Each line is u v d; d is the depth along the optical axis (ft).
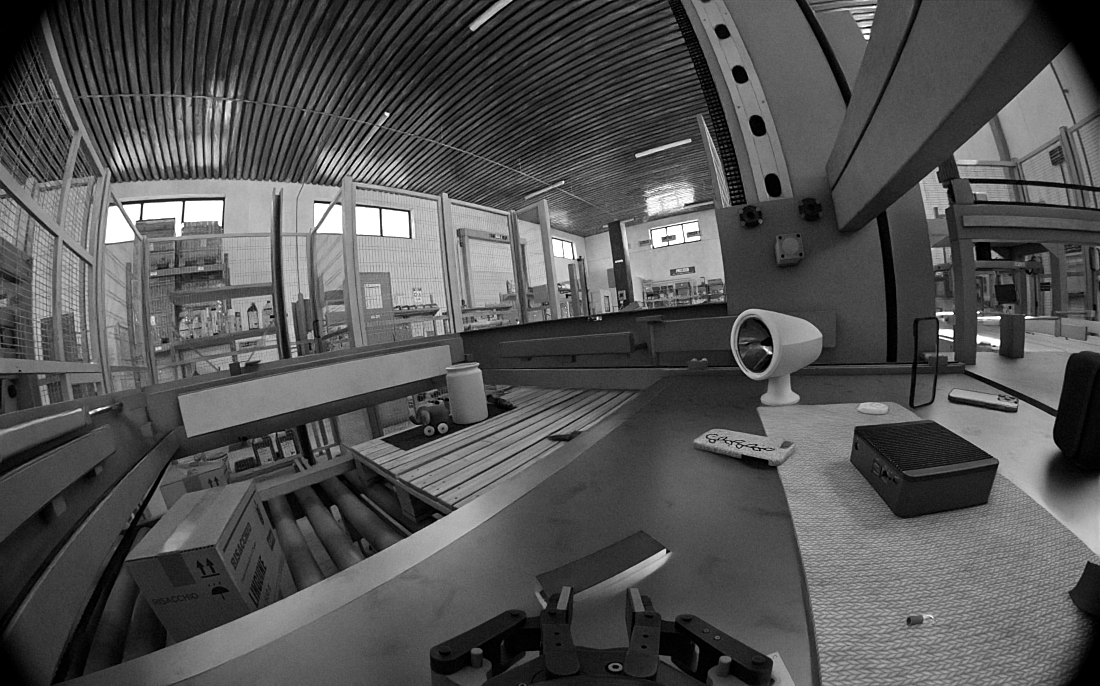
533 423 3.601
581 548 0.859
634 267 48.554
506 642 0.401
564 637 0.338
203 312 5.395
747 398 2.013
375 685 0.405
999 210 0.927
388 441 3.384
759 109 2.310
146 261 3.763
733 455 1.231
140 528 1.620
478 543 0.927
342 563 1.881
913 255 2.089
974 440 0.651
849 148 1.348
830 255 2.255
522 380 4.474
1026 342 1.376
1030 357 1.006
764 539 0.716
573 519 1.017
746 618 0.489
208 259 11.950
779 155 2.342
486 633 0.361
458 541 0.941
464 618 0.618
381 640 0.528
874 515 0.605
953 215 1.309
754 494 0.942
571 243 50.811
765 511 0.835
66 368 1.141
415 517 2.434
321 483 3.383
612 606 0.622
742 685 0.225
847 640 0.323
